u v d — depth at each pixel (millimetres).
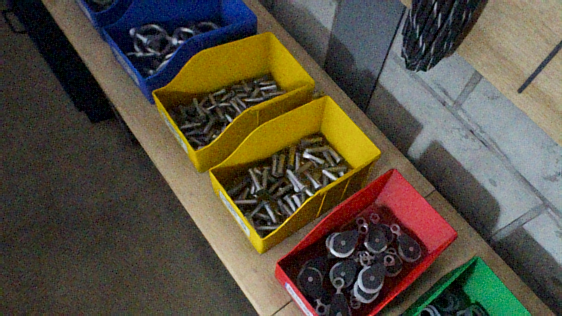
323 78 811
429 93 651
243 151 581
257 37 661
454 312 583
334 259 601
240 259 567
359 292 537
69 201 1234
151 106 668
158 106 617
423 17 457
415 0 460
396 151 756
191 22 743
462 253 670
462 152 656
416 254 604
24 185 1225
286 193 641
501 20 466
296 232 612
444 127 660
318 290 528
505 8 455
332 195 585
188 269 1216
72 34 706
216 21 802
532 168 563
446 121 649
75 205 1232
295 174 644
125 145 1386
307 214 573
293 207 605
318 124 686
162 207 1301
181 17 736
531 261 660
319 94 770
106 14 673
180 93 646
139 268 1182
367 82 764
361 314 566
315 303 540
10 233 1142
